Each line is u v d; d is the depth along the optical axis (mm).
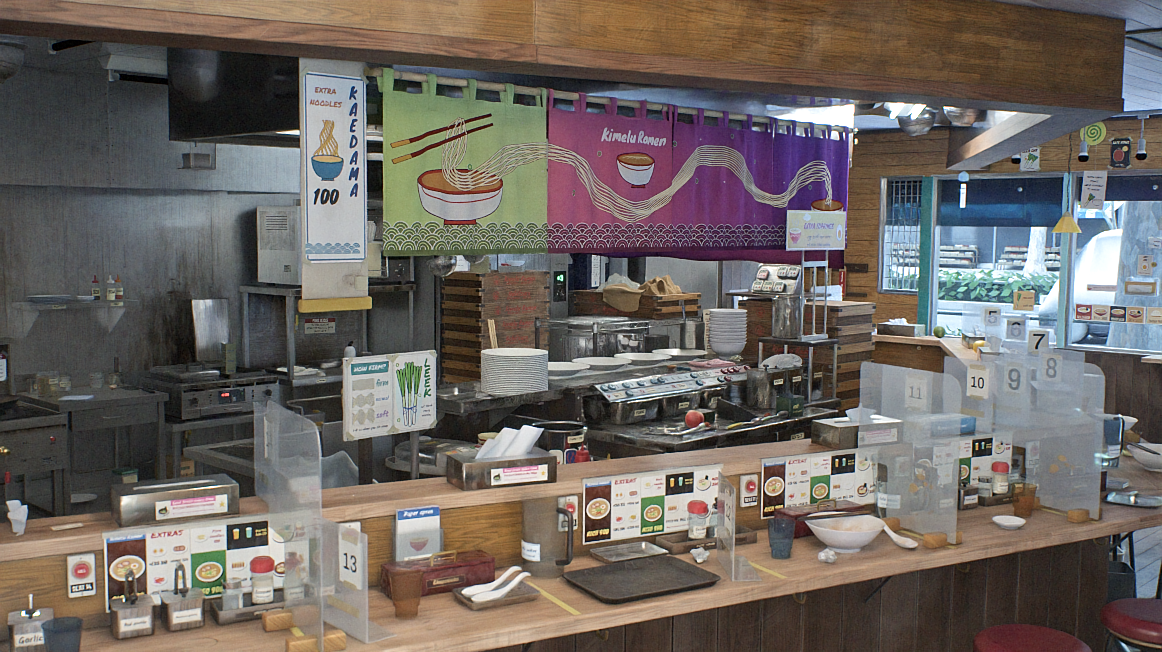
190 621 2414
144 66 5248
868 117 7957
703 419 4845
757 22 3397
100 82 5796
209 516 2542
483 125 4114
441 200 4004
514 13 3023
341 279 3776
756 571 2852
